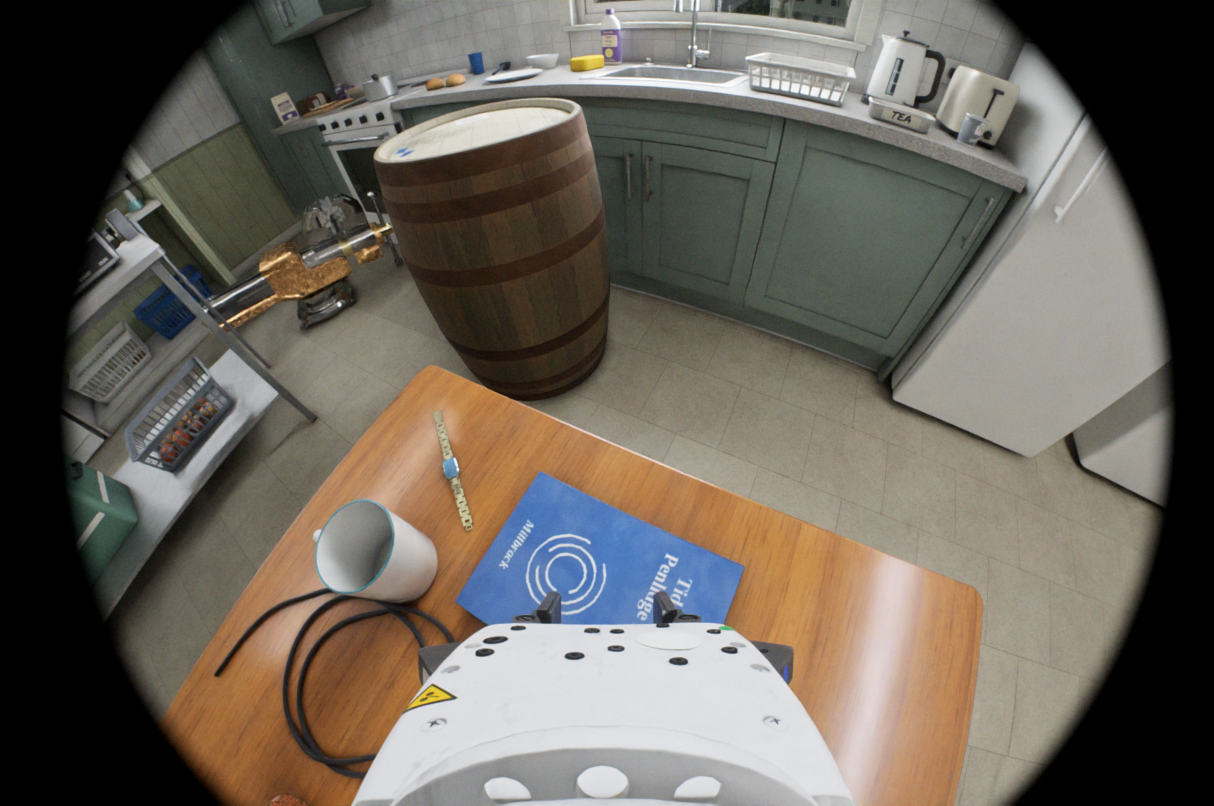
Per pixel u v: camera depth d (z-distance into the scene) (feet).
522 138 2.176
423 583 1.011
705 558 1.020
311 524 1.173
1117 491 3.139
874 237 3.147
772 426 4.137
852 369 4.582
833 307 4.011
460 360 4.958
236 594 3.073
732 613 0.988
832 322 4.145
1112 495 3.123
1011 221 2.211
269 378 3.680
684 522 1.158
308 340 5.526
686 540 1.124
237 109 5.489
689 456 3.974
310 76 5.656
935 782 0.633
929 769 0.658
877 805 0.632
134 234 2.658
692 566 1.009
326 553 0.879
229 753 0.687
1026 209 2.035
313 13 3.867
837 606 0.967
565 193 2.651
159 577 3.084
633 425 4.231
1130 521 2.872
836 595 0.986
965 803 1.778
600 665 0.271
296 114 5.528
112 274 1.973
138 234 2.684
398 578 0.888
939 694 0.771
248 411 3.728
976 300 2.689
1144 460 2.640
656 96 2.946
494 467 1.298
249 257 7.516
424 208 2.351
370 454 1.346
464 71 4.993
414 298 5.909
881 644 0.885
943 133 2.408
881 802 0.635
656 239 4.464
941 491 3.507
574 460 1.304
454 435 1.383
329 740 0.765
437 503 1.223
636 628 0.392
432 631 0.977
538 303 3.173
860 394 4.340
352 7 4.170
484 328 3.274
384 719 0.819
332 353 5.263
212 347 5.780
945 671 0.805
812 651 0.902
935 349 3.305
